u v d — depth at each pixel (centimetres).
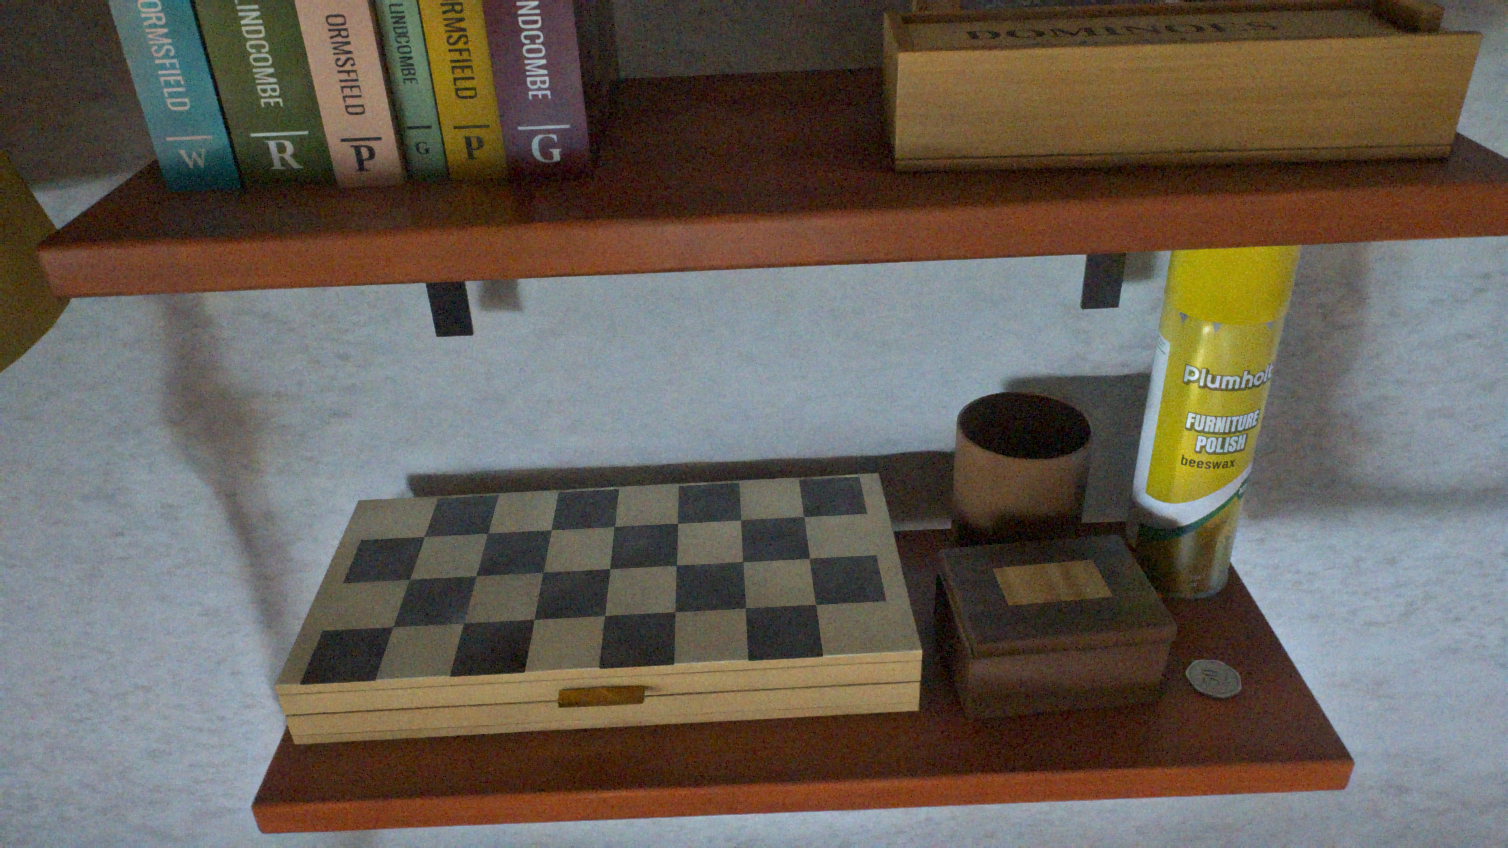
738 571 58.0
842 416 65.7
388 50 38.9
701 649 53.1
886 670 52.9
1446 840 85.8
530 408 65.0
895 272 61.1
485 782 51.7
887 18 42.4
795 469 67.5
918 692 53.7
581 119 39.6
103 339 62.3
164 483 67.2
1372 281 61.8
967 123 38.9
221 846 83.7
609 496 64.2
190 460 66.4
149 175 43.1
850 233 37.4
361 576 58.8
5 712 76.5
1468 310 62.8
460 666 52.7
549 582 57.8
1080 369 64.3
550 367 63.7
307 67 39.2
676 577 57.7
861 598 55.8
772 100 48.7
